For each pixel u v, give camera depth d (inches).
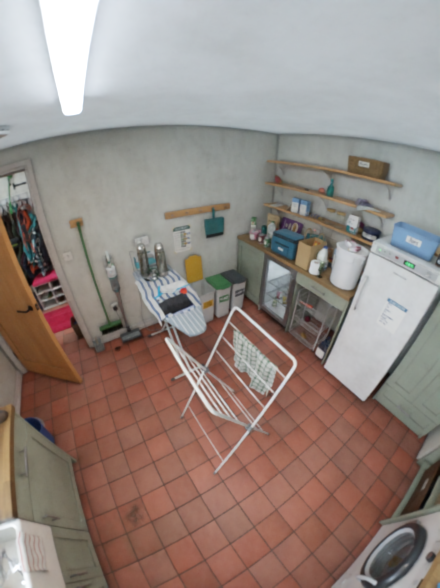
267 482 55.10
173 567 36.00
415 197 56.88
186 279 109.74
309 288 84.95
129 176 71.44
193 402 77.40
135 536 41.36
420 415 57.27
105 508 46.16
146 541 40.69
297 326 110.69
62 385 78.49
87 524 41.53
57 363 73.98
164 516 46.67
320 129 62.66
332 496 49.77
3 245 44.42
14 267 48.39
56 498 35.07
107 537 39.85
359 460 57.39
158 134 68.63
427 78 11.93
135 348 97.61
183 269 105.81
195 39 13.09
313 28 10.13
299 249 83.57
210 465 59.47
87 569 27.01
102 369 87.03
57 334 102.11
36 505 27.19
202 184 88.84
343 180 77.45
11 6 4.16
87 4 4.92
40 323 60.60
